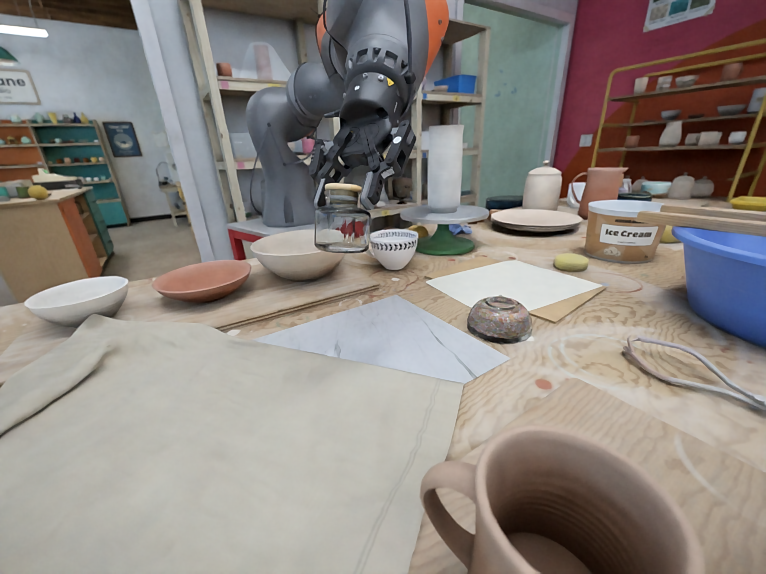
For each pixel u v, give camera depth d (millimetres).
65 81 5793
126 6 4977
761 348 441
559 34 3363
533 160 4028
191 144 1892
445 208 882
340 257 688
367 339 503
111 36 5929
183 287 657
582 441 180
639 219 573
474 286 667
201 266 703
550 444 188
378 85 384
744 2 2390
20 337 526
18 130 5665
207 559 234
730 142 2424
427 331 518
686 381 374
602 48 3169
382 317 568
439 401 370
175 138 1834
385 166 358
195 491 282
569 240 971
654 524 152
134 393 405
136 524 258
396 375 416
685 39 2687
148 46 1661
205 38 1449
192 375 434
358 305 619
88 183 6170
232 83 1555
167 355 483
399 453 309
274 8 1793
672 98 2839
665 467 270
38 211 2814
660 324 510
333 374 423
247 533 249
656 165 3043
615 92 3168
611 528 177
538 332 503
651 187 1519
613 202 858
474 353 457
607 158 3360
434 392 384
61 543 247
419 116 2163
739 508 238
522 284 667
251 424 350
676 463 273
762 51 2376
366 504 260
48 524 261
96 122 6165
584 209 1210
